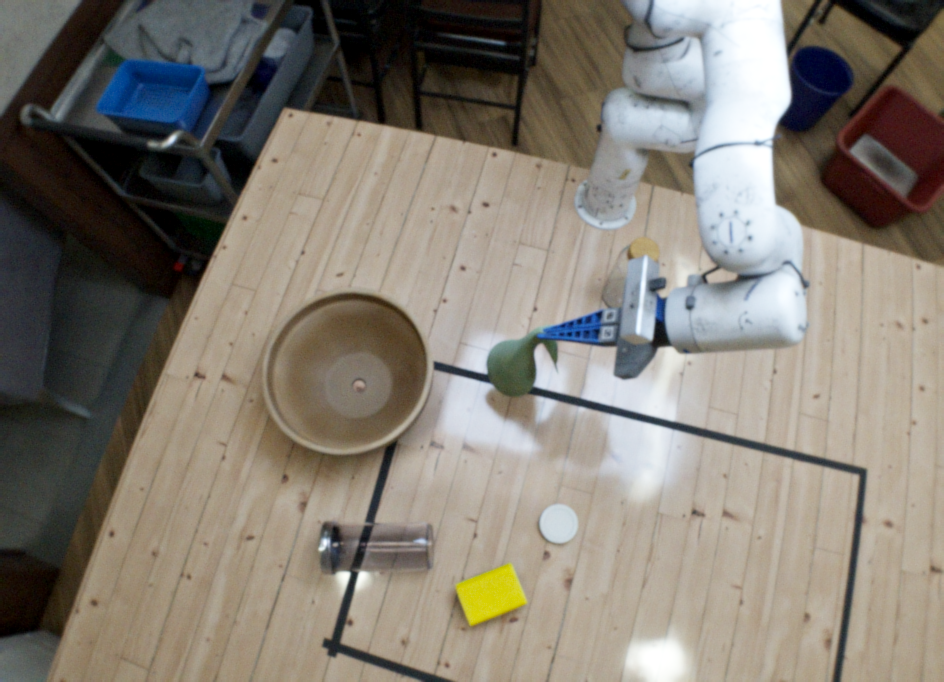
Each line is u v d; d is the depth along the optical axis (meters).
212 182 1.519
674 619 0.914
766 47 0.513
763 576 0.929
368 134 1.236
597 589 0.934
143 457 1.024
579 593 0.933
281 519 0.985
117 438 1.922
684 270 1.114
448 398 1.046
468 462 1.009
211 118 1.297
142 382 1.985
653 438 1.012
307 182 1.201
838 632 0.892
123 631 0.925
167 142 1.161
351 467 1.011
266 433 1.034
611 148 0.934
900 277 1.099
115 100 1.278
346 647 0.915
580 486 0.990
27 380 1.619
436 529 0.974
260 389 1.060
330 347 1.049
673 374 1.048
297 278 1.130
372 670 0.902
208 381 1.068
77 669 0.905
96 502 1.851
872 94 2.136
